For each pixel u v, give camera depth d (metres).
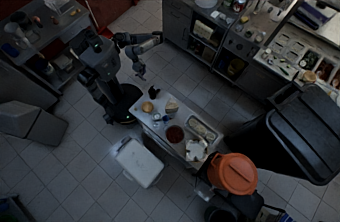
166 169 2.330
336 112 1.354
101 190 2.237
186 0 2.155
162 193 2.227
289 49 1.892
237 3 1.957
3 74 1.742
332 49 1.899
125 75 2.839
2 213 2.003
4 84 1.808
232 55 2.821
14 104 1.880
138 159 1.663
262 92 2.404
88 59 1.337
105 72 1.479
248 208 1.722
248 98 2.701
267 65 1.823
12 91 1.920
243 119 2.581
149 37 1.531
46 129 2.124
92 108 2.634
